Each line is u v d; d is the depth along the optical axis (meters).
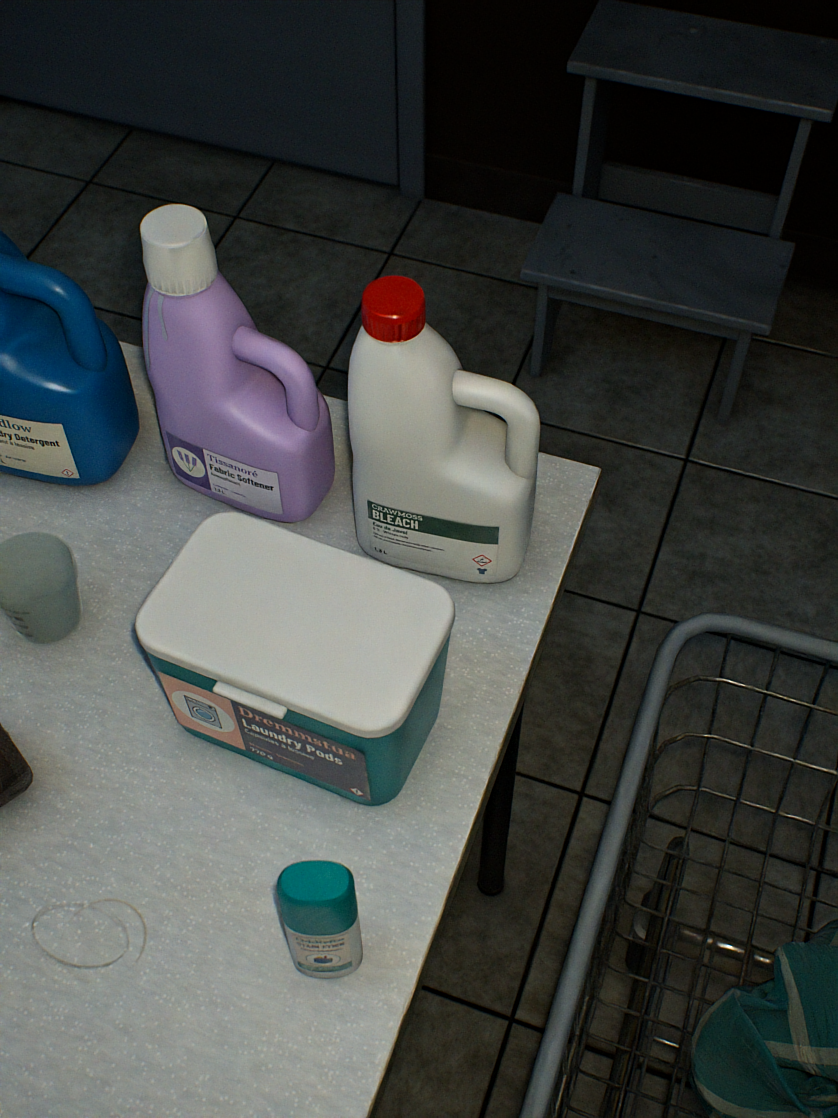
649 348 2.292
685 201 2.251
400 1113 1.523
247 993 0.811
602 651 1.908
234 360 0.935
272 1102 0.772
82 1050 0.791
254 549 0.859
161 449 1.087
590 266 2.050
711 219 2.261
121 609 0.988
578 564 2.005
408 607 0.829
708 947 1.498
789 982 1.104
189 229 0.871
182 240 0.864
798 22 2.035
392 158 2.515
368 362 0.852
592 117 2.042
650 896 1.467
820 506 2.071
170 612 0.829
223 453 0.985
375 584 0.841
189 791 0.895
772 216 2.214
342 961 0.792
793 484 2.099
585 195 2.184
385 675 0.799
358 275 2.415
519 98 2.312
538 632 0.973
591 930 0.979
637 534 2.040
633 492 2.092
